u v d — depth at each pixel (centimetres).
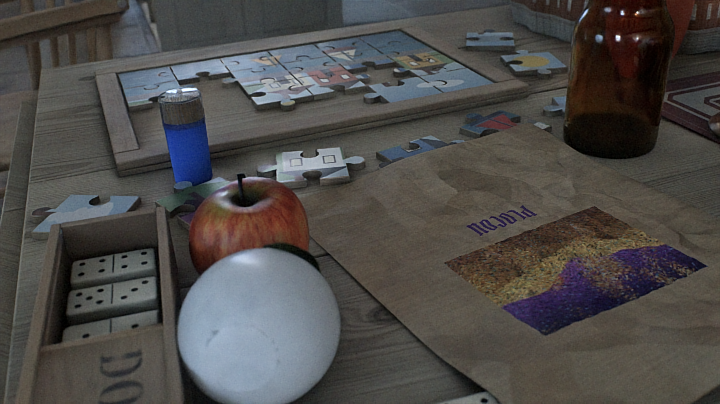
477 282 43.7
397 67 79.7
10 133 124.9
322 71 77.8
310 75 76.8
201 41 317.7
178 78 78.0
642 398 33.5
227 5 314.6
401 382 36.5
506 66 79.7
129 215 43.8
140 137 65.4
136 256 42.7
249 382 30.8
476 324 40.1
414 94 70.2
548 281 43.4
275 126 64.1
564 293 42.3
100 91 74.8
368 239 48.7
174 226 51.8
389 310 41.6
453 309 41.4
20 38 108.6
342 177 56.2
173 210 52.7
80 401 30.8
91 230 43.6
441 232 49.0
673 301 40.9
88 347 34.0
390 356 38.3
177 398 29.7
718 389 35.1
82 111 73.6
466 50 85.8
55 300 38.2
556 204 51.7
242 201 42.1
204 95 74.6
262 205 41.0
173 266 41.4
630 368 35.2
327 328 32.7
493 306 41.5
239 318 30.4
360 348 39.0
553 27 88.7
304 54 83.7
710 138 60.2
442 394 35.6
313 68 78.9
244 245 39.8
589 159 57.7
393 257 46.6
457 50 81.6
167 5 305.4
